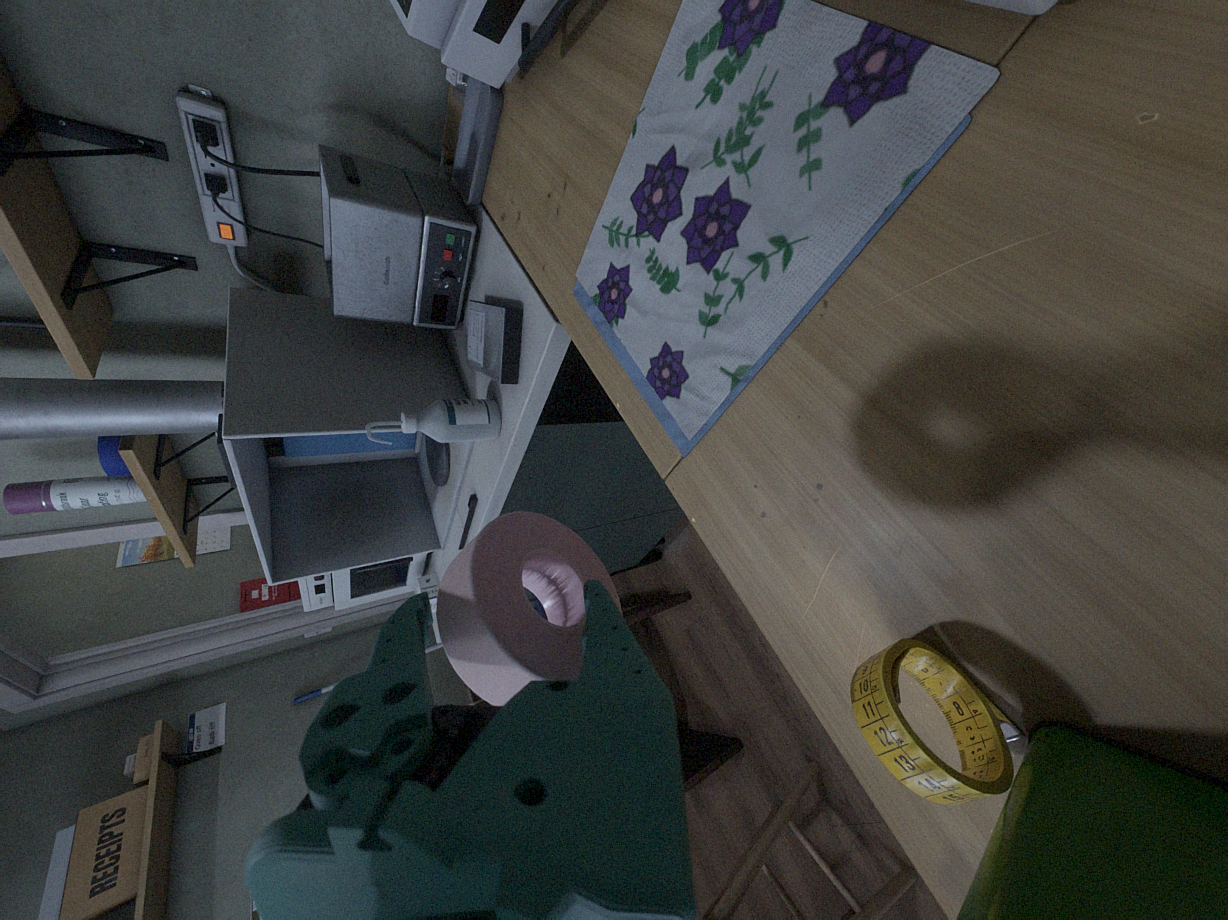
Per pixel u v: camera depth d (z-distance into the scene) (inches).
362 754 2.66
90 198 24.84
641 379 14.19
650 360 13.67
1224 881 4.36
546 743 2.62
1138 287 5.69
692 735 61.85
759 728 53.71
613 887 2.12
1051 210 6.27
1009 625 7.06
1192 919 4.05
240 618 71.52
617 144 14.25
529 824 2.17
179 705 69.49
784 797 51.51
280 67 24.19
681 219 12.10
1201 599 5.49
